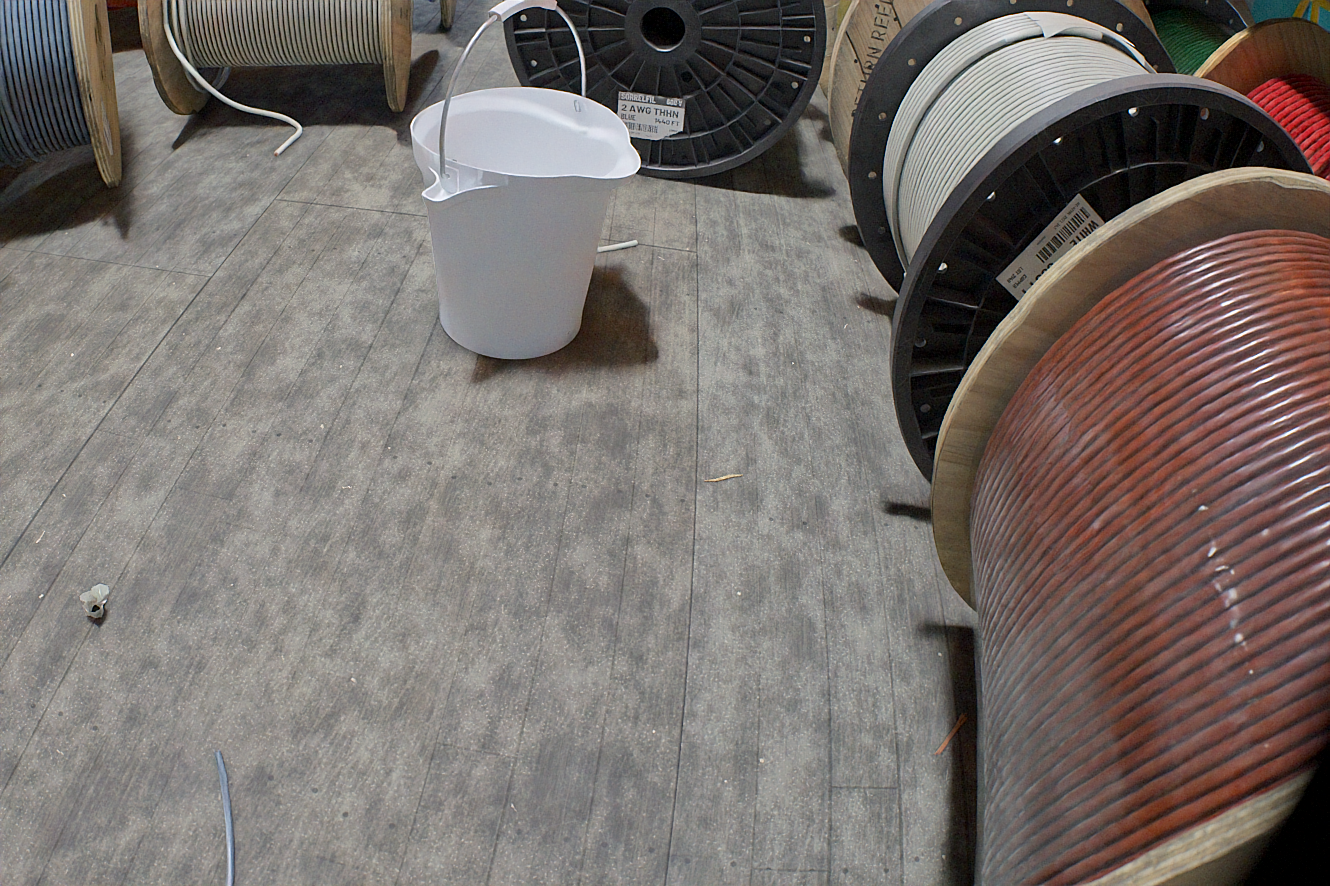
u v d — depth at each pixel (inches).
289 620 30.87
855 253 53.46
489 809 24.84
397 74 62.21
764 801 24.60
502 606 31.76
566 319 43.60
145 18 55.66
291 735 26.84
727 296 48.96
